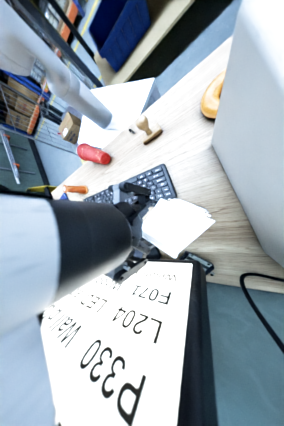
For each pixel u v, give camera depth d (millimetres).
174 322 92
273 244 155
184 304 106
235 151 143
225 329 175
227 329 175
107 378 70
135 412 55
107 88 435
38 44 239
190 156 254
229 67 92
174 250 156
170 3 611
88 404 61
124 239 64
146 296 129
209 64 211
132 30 680
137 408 56
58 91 313
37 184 2263
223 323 184
